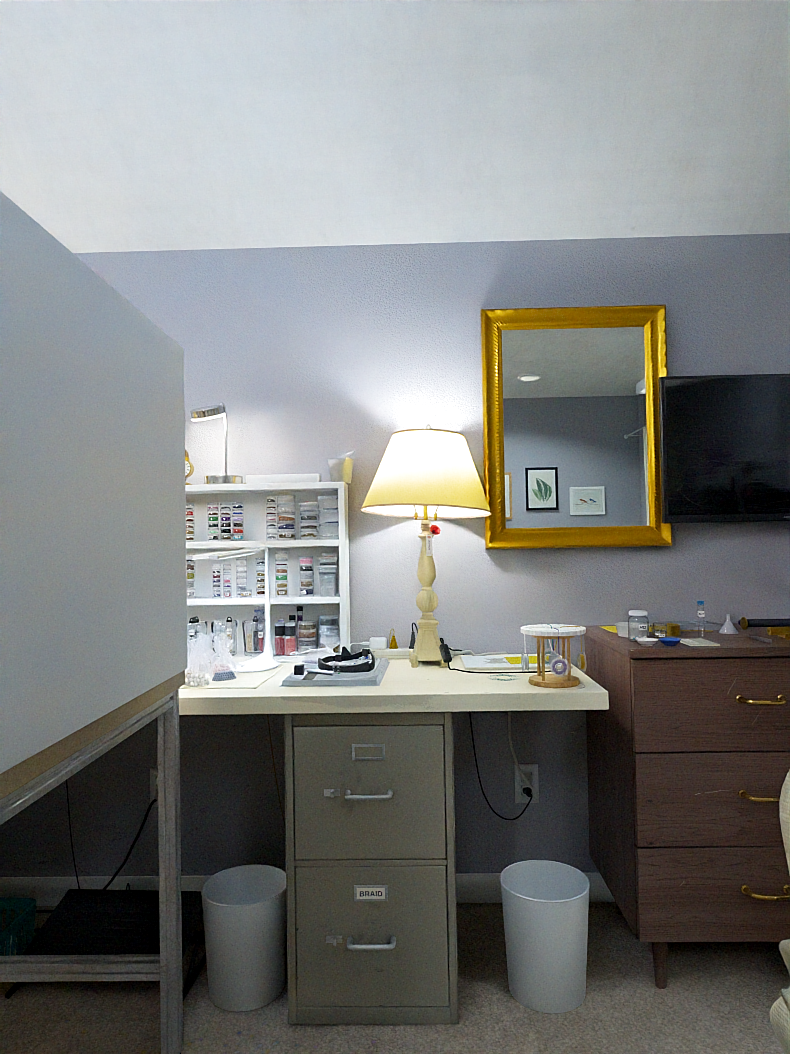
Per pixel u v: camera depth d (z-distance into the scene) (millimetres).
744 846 1664
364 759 1609
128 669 1214
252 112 1941
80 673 1038
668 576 2148
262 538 2160
